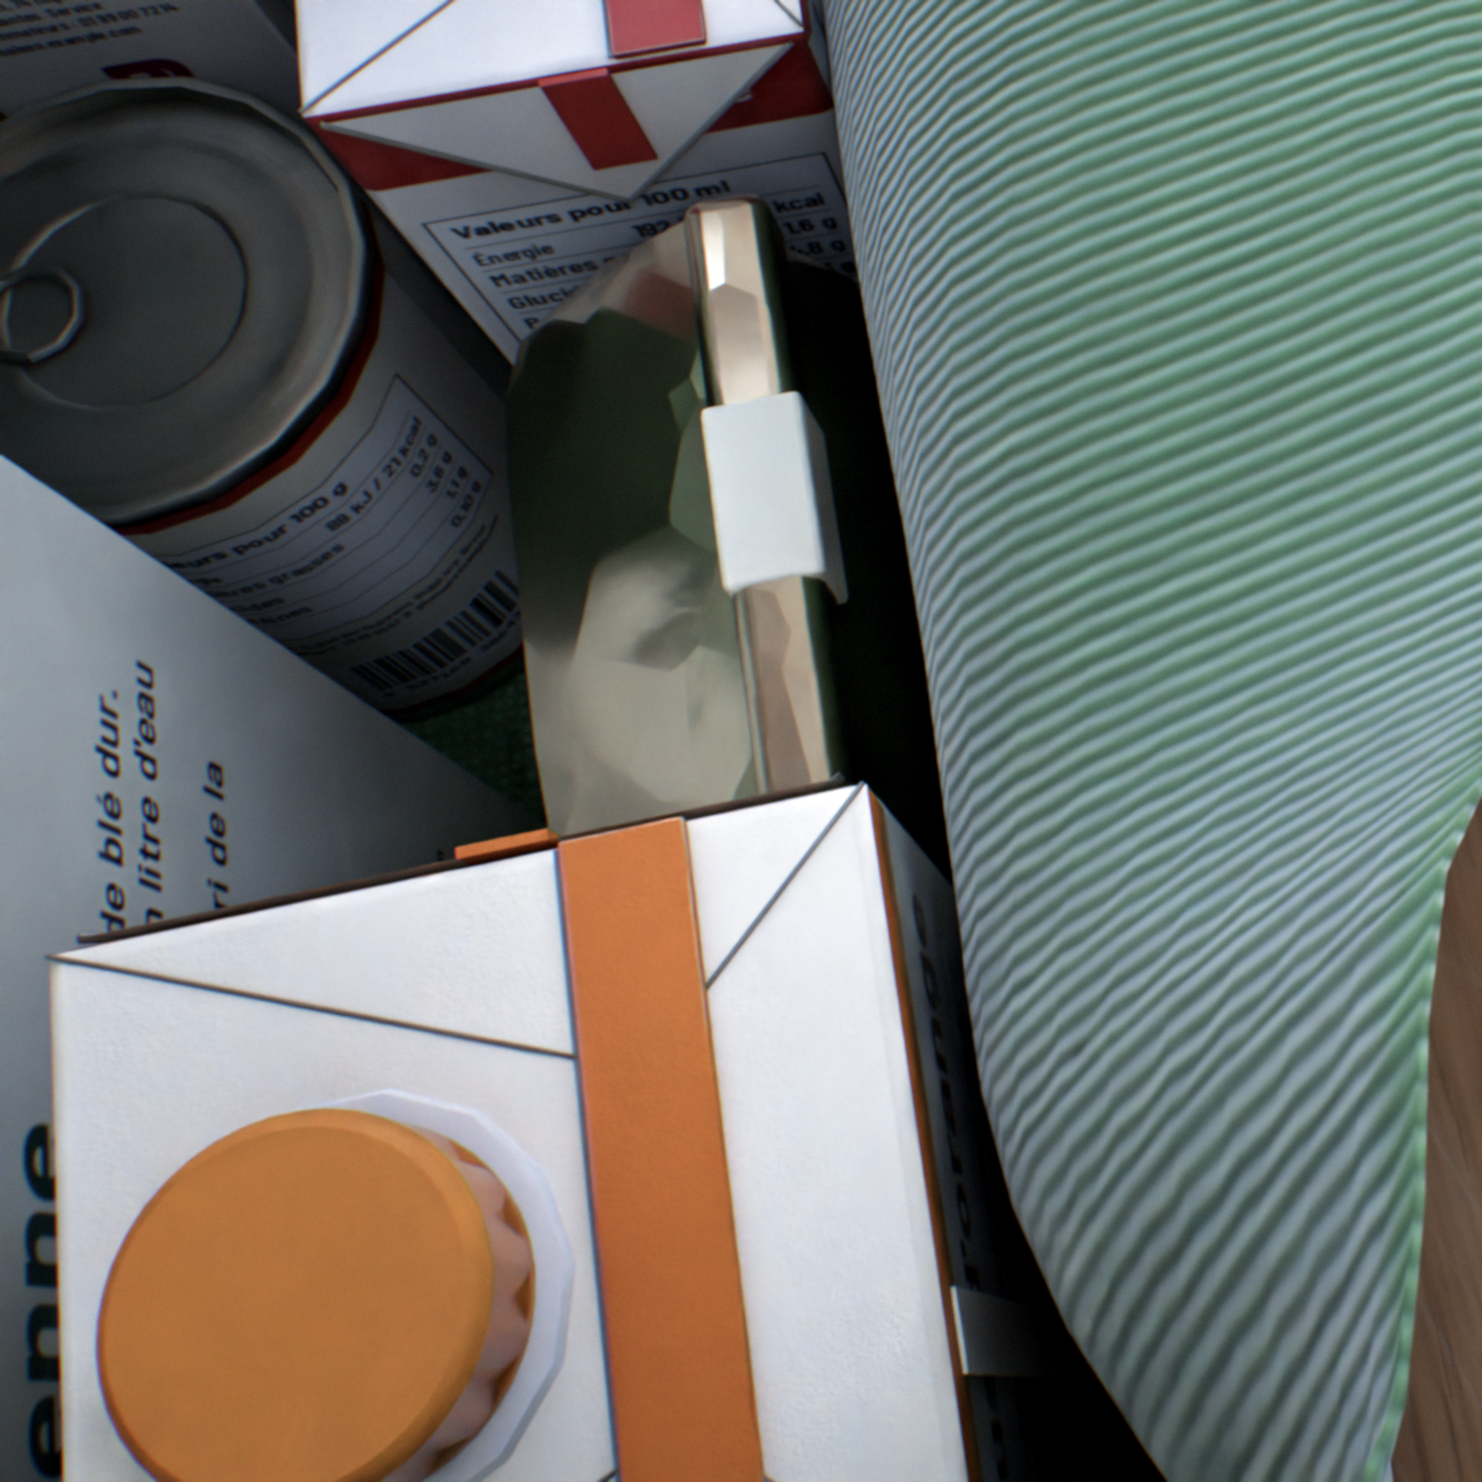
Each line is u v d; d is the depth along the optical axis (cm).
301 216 35.6
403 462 37.2
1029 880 20.2
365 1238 18.4
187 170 35.8
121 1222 19.6
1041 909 19.8
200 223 35.5
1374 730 17.2
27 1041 23.9
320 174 35.9
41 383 34.6
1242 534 20.1
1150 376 21.5
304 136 35.7
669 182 30.7
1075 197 22.8
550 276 32.3
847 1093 20.1
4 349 34.6
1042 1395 23.9
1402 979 13.7
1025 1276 24.4
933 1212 19.9
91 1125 19.9
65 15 36.6
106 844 26.3
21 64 37.5
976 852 21.2
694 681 28.0
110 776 26.7
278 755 31.5
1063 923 19.4
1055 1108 18.7
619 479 29.2
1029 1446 22.3
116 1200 19.7
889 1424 19.2
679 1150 19.8
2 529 25.5
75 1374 19.2
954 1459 19.2
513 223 30.8
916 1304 19.6
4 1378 22.3
